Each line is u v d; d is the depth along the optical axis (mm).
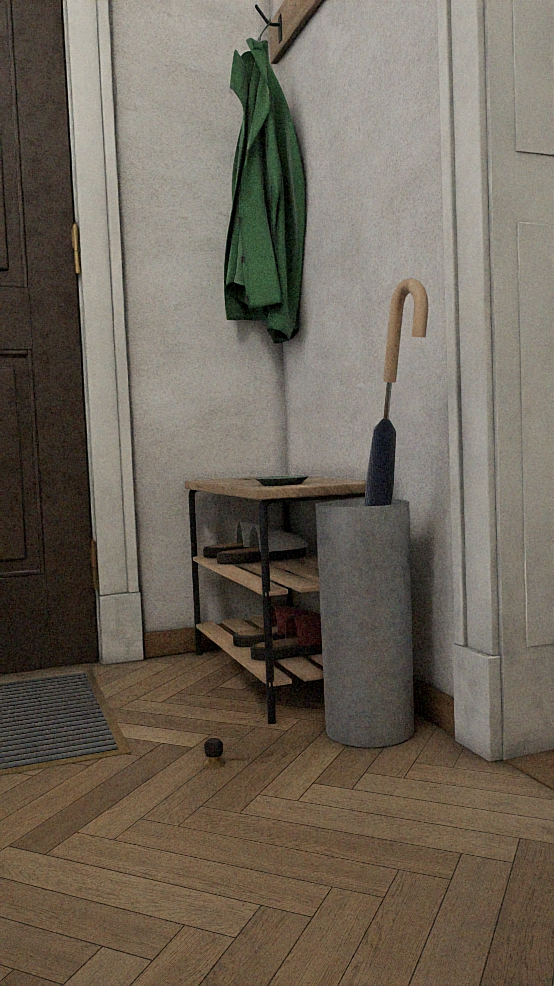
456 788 1284
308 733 1555
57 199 2049
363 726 1465
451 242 1401
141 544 2166
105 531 2113
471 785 1293
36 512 2070
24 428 2058
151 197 2134
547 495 1389
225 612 2261
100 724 1646
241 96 2061
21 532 2058
